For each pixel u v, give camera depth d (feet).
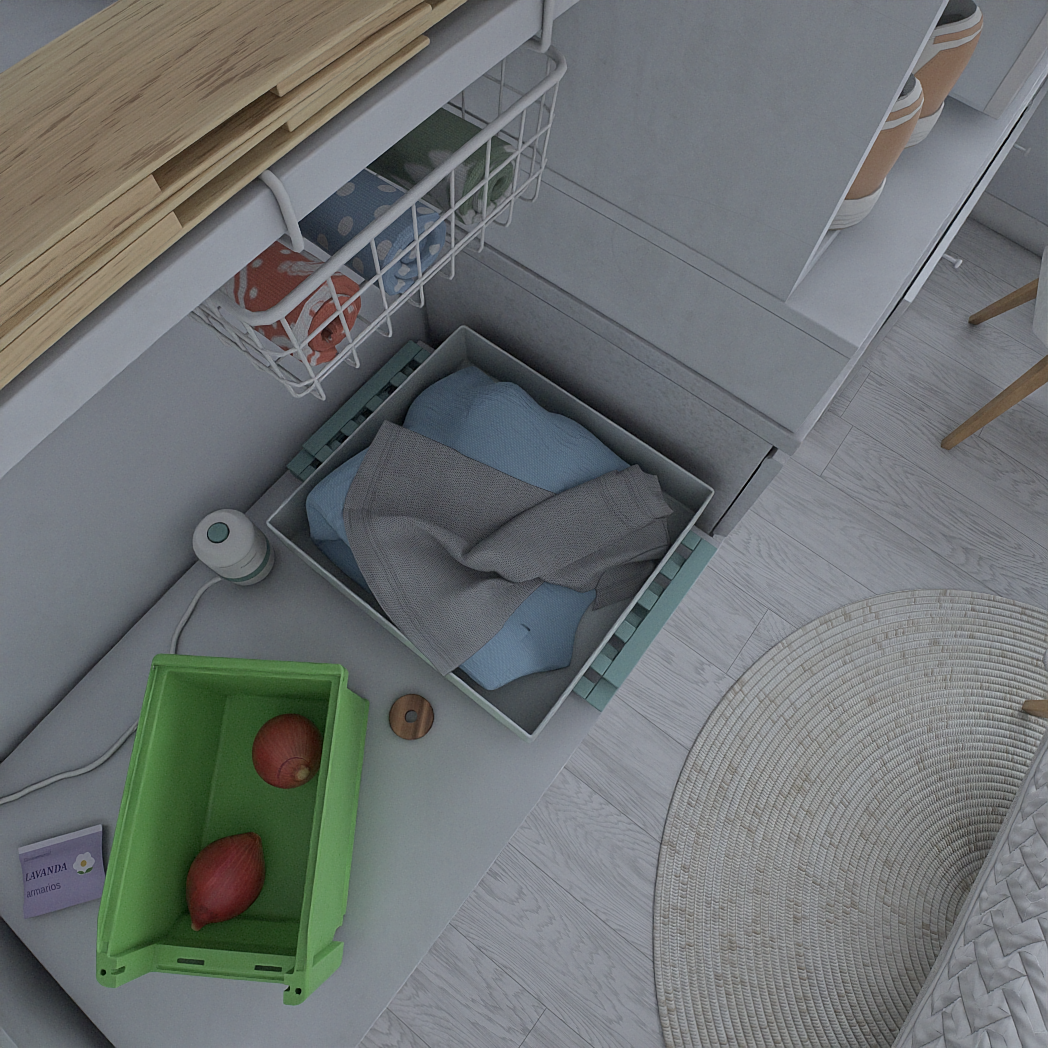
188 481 2.379
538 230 2.073
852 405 5.912
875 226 1.791
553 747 2.373
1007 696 4.936
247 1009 2.054
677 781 4.730
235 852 2.026
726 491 2.489
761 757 4.778
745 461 2.272
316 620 2.533
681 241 1.753
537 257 2.179
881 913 4.388
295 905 2.147
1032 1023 2.917
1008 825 3.818
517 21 0.971
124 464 2.079
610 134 1.633
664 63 1.399
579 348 2.396
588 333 2.292
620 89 1.516
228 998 2.065
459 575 2.357
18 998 1.973
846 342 1.649
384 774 2.332
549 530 2.449
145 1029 2.024
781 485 5.608
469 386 2.531
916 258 1.751
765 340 1.820
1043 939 3.096
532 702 2.325
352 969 2.105
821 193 1.401
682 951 4.303
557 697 2.333
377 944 2.133
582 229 1.946
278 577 2.594
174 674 2.004
